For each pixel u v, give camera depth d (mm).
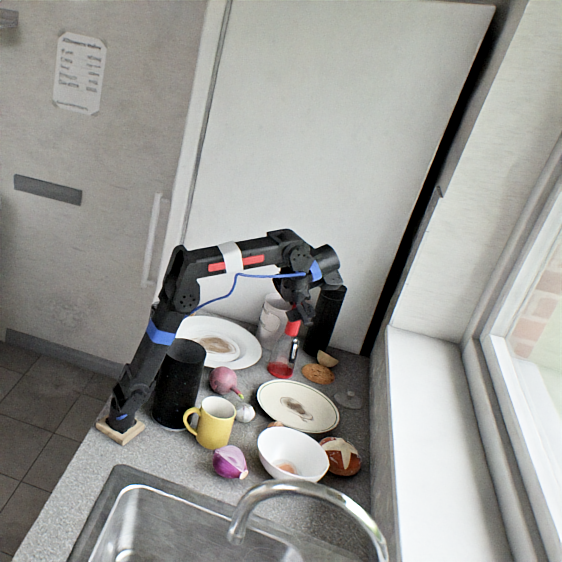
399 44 1587
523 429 1271
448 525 1159
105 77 2585
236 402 1656
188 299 1329
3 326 3305
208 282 2013
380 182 1723
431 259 1658
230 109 1778
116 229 2844
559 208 1436
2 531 2322
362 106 1665
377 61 1616
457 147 1617
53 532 1241
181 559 1395
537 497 1130
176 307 1331
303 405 1671
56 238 2974
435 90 1600
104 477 1375
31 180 2874
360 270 1834
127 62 2530
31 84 2709
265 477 1437
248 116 1769
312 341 1876
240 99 1758
